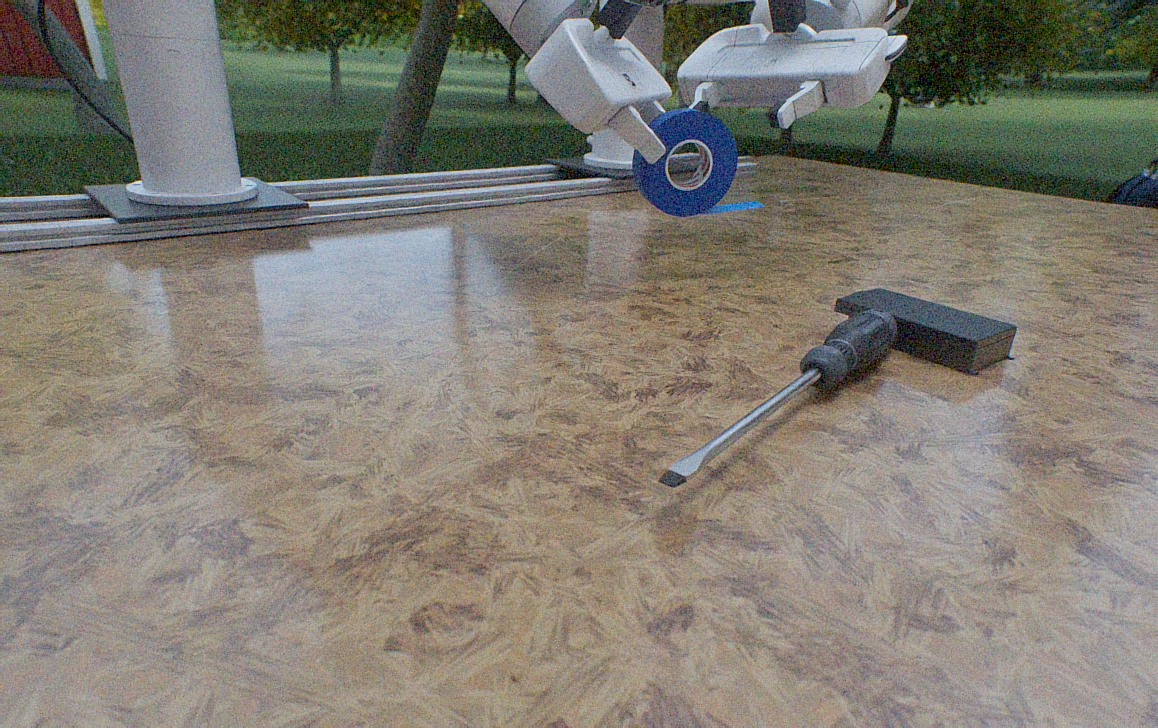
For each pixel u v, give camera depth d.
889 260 0.806
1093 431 0.454
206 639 0.274
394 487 0.368
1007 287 0.726
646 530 0.343
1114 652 0.288
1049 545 0.347
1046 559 0.337
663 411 0.455
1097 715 0.261
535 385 0.483
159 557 0.315
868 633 0.290
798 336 0.584
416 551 0.323
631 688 0.260
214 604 0.291
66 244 0.726
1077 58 7.043
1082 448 0.434
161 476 0.371
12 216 0.804
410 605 0.293
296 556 0.318
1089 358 0.563
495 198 1.000
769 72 0.707
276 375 0.482
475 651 0.273
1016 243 0.896
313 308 0.601
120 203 0.789
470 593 0.300
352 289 0.649
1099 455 0.427
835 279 0.734
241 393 0.457
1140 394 0.506
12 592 0.295
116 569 0.308
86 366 0.484
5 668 0.263
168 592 0.296
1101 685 0.273
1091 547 0.347
